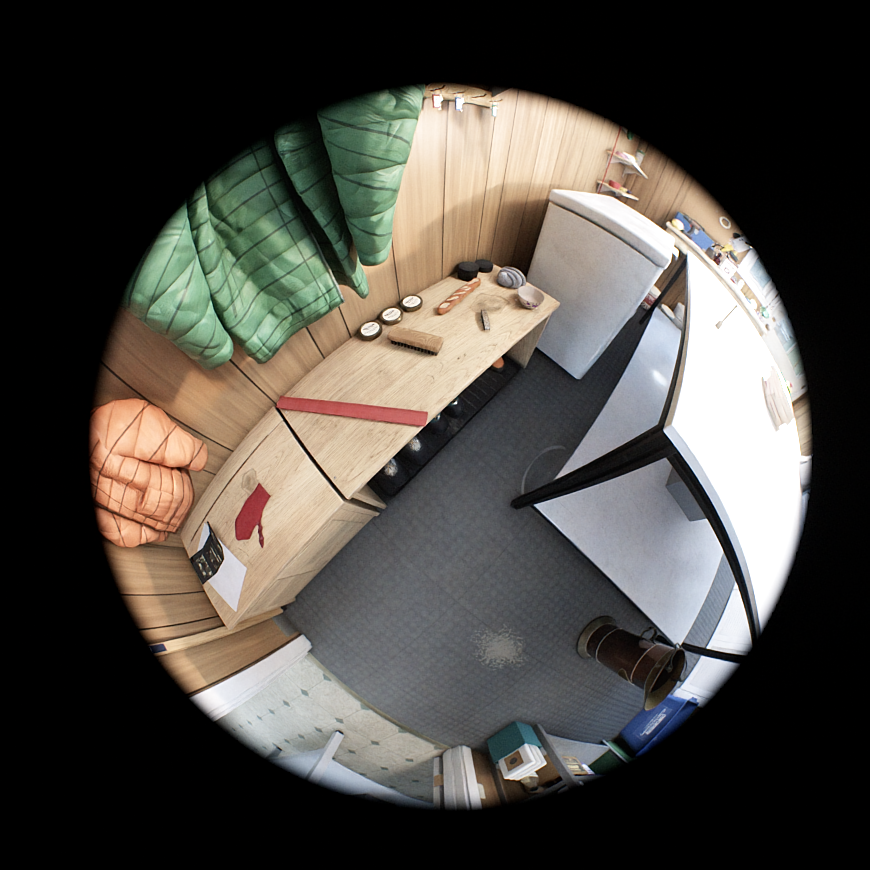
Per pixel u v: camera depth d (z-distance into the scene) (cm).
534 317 74.8
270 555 48.1
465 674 75.1
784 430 26.5
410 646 79.0
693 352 26.2
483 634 81.9
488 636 81.6
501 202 61.1
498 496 100.6
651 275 50.2
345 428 59.5
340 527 67.5
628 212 57.9
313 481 54.9
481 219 64.2
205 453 39.2
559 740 48.3
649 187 71.3
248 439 57.3
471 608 85.6
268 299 31.5
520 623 83.5
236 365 41.9
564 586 88.7
